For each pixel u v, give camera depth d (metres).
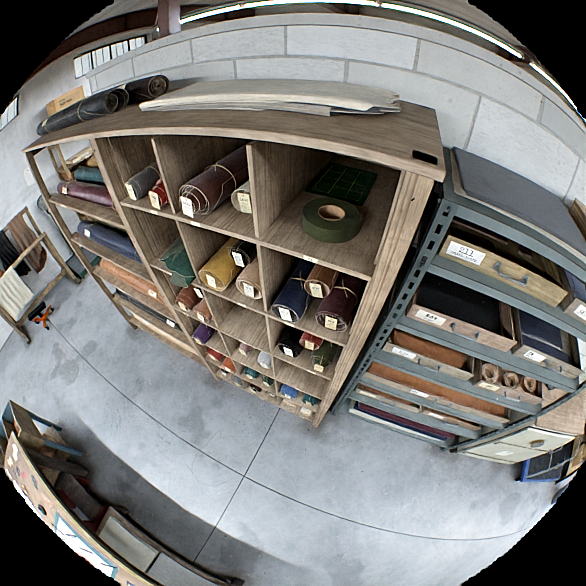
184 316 1.312
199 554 1.135
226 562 1.116
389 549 1.161
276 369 1.240
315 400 1.440
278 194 0.598
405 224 0.393
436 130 0.440
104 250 1.292
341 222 0.571
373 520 1.330
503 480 1.340
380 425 1.676
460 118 0.621
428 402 1.163
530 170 0.594
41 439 1.078
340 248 0.570
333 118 0.425
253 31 0.649
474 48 0.408
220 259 0.844
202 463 1.596
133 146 0.681
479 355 0.743
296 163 0.626
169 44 0.745
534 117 0.459
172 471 1.533
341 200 0.631
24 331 2.152
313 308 0.833
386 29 0.499
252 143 0.425
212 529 1.282
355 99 0.443
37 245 2.203
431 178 0.309
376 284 0.519
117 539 0.927
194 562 1.081
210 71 0.829
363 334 0.665
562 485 0.944
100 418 1.719
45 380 1.848
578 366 0.603
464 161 0.591
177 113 0.502
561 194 0.563
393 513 1.348
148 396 1.896
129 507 1.290
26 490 0.550
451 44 0.441
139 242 0.878
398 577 0.968
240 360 1.347
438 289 0.894
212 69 0.819
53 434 1.411
